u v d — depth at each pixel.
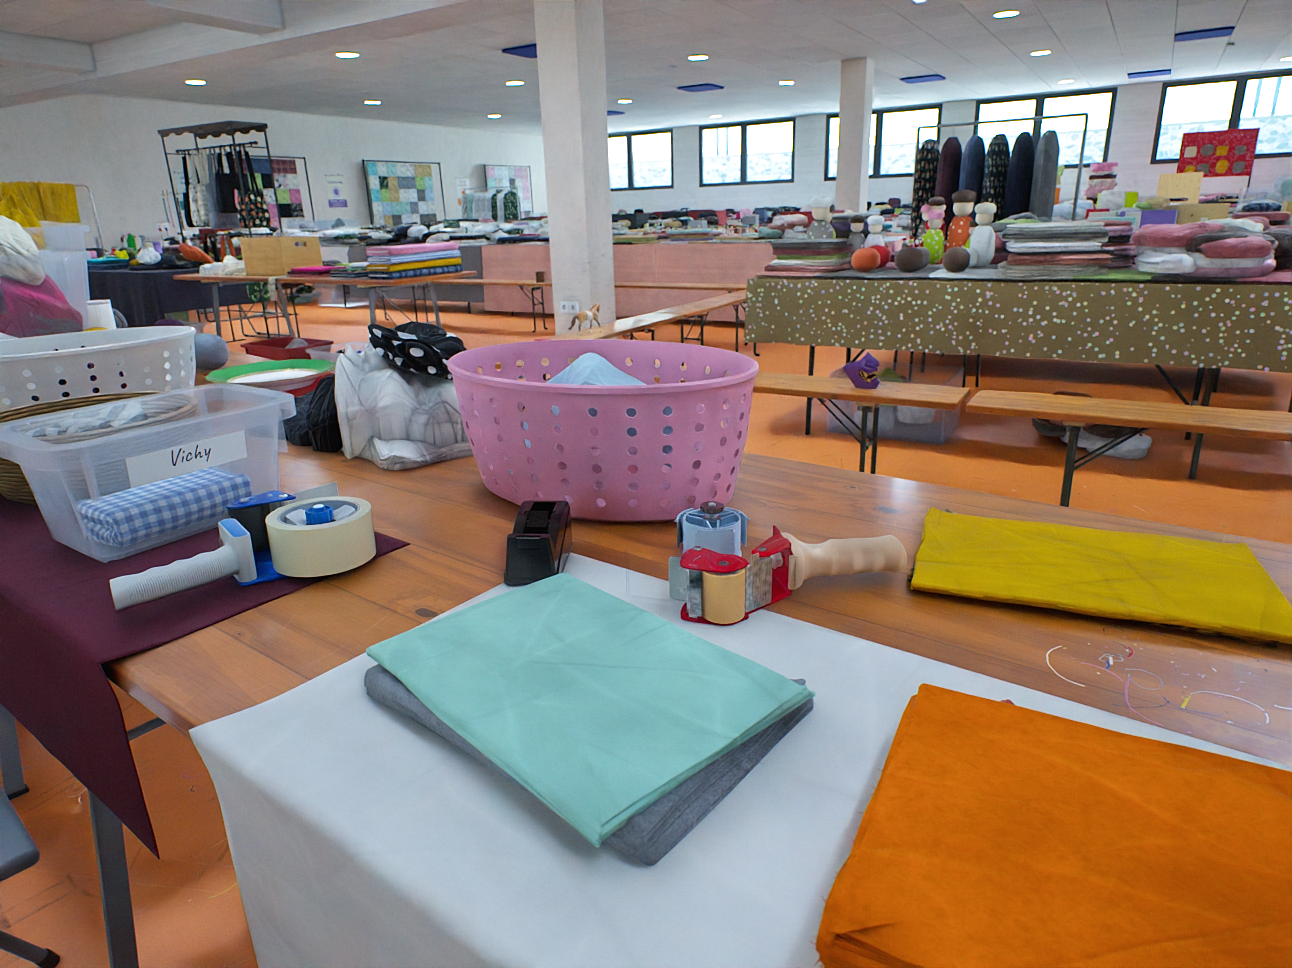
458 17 6.352
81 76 8.598
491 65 10.303
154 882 1.434
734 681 0.557
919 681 0.608
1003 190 5.770
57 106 11.142
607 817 0.441
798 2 7.624
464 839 0.468
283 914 0.573
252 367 1.845
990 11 8.306
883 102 15.728
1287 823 0.400
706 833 0.468
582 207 5.938
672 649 0.601
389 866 0.442
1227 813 0.408
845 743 0.542
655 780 0.467
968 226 3.901
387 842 0.461
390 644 0.624
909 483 1.033
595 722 0.519
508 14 7.688
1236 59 12.133
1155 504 2.990
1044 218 5.201
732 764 0.502
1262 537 2.679
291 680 0.640
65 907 1.390
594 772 0.474
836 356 6.054
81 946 1.314
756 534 0.890
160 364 1.493
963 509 0.941
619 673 0.571
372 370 1.267
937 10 8.168
